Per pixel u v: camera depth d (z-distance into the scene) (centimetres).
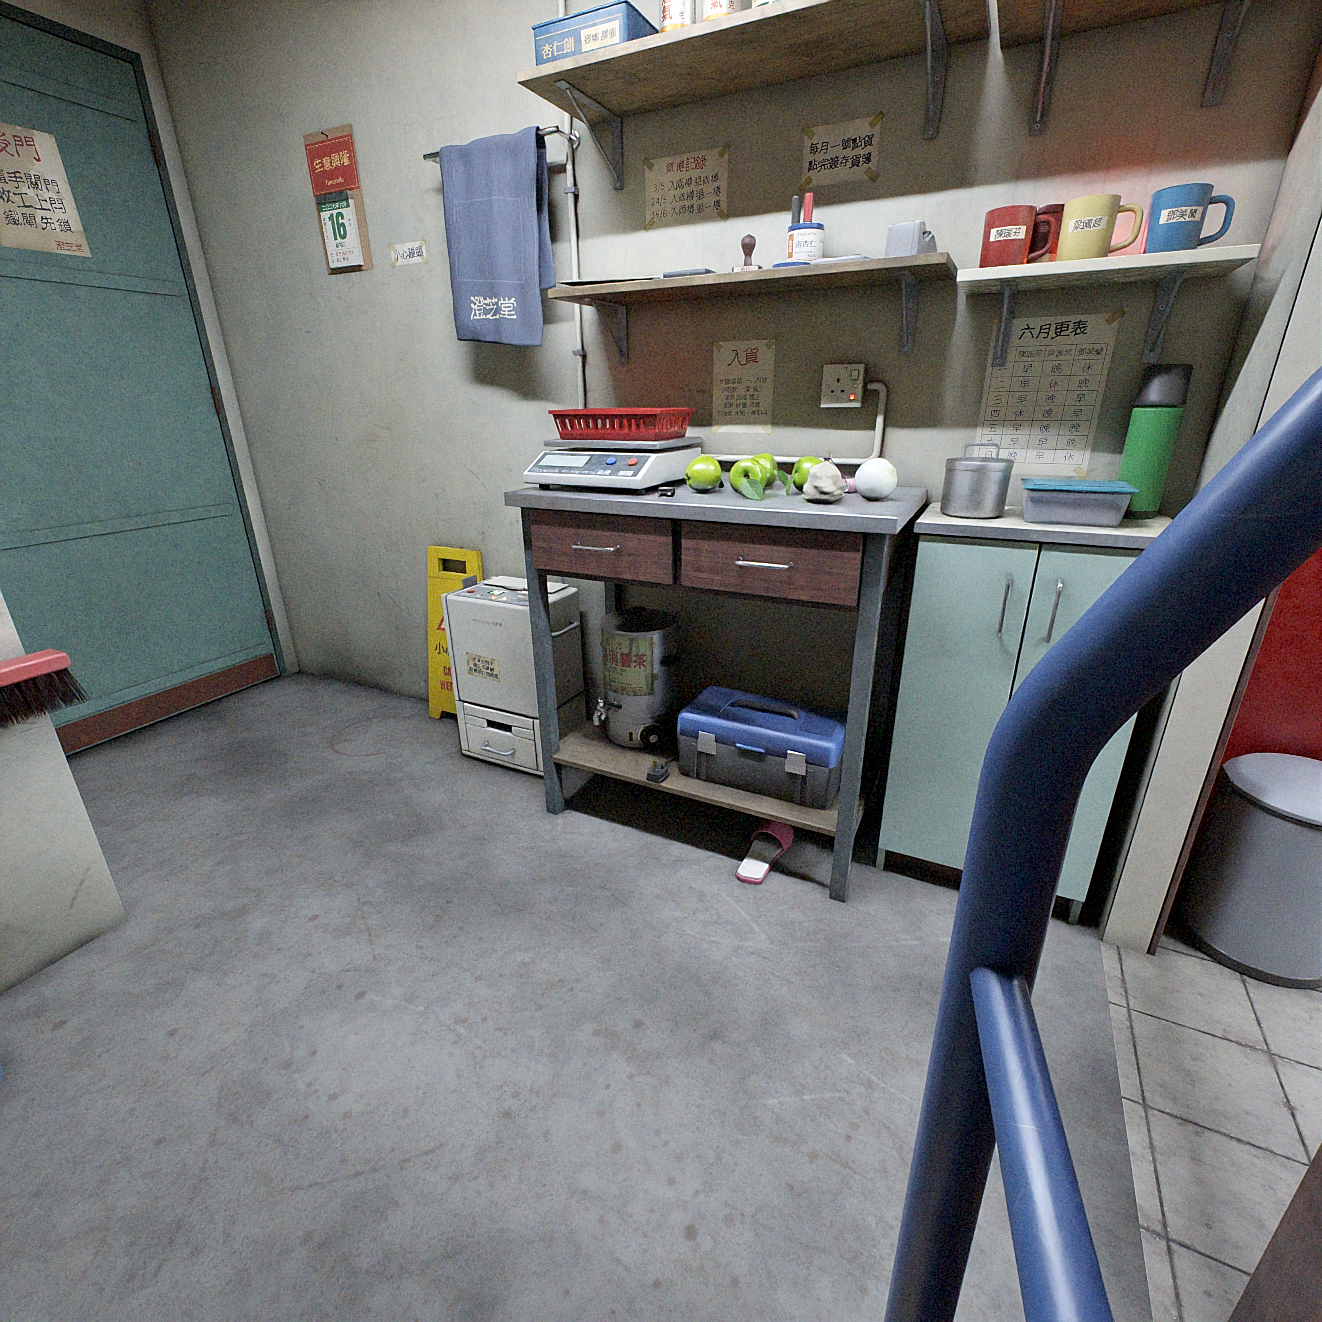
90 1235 91.3
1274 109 107.2
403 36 167.6
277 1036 119.1
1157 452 120.4
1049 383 131.9
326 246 197.6
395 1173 97.8
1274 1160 98.3
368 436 217.8
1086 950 135.1
